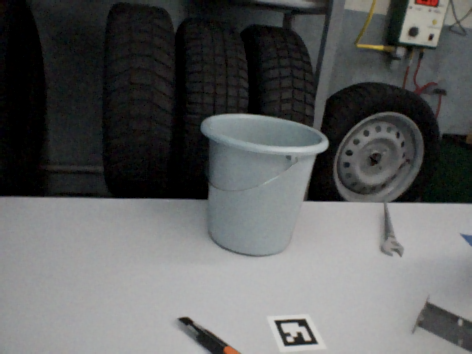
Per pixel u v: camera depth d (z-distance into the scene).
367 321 0.728
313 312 0.733
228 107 1.136
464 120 2.126
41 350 0.579
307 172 0.843
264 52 1.210
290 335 0.669
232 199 0.834
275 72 1.175
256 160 0.780
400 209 1.251
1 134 1.030
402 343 0.685
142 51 1.068
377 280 0.858
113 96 1.041
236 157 0.793
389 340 0.688
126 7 1.155
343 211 1.182
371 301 0.786
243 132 1.004
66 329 0.622
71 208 0.994
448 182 2.037
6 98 1.519
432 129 1.611
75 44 1.547
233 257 0.874
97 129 1.685
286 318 0.708
